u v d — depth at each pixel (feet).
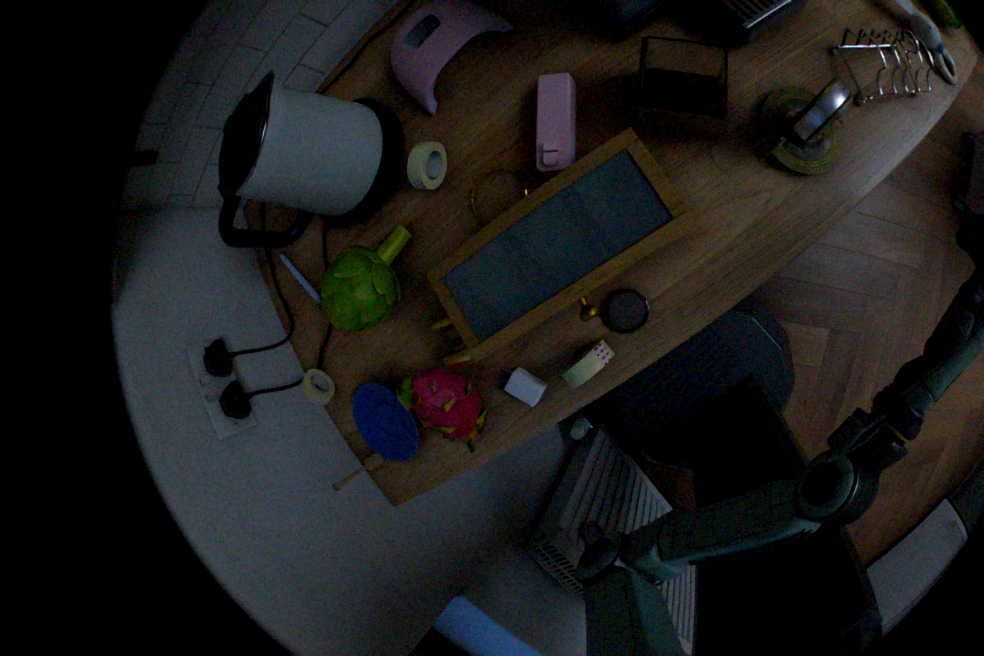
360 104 1.356
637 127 1.298
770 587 1.120
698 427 3.396
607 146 1.073
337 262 1.303
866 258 3.691
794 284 3.932
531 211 1.140
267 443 1.289
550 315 1.150
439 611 1.392
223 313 1.412
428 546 1.711
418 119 1.478
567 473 3.160
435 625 1.653
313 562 1.055
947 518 2.663
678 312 1.323
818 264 3.847
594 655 0.820
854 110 1.101
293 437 1.460
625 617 0.958
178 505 0.473
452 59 1.425
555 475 3.255
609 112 1.313
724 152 1.241
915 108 1.011
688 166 1.273
